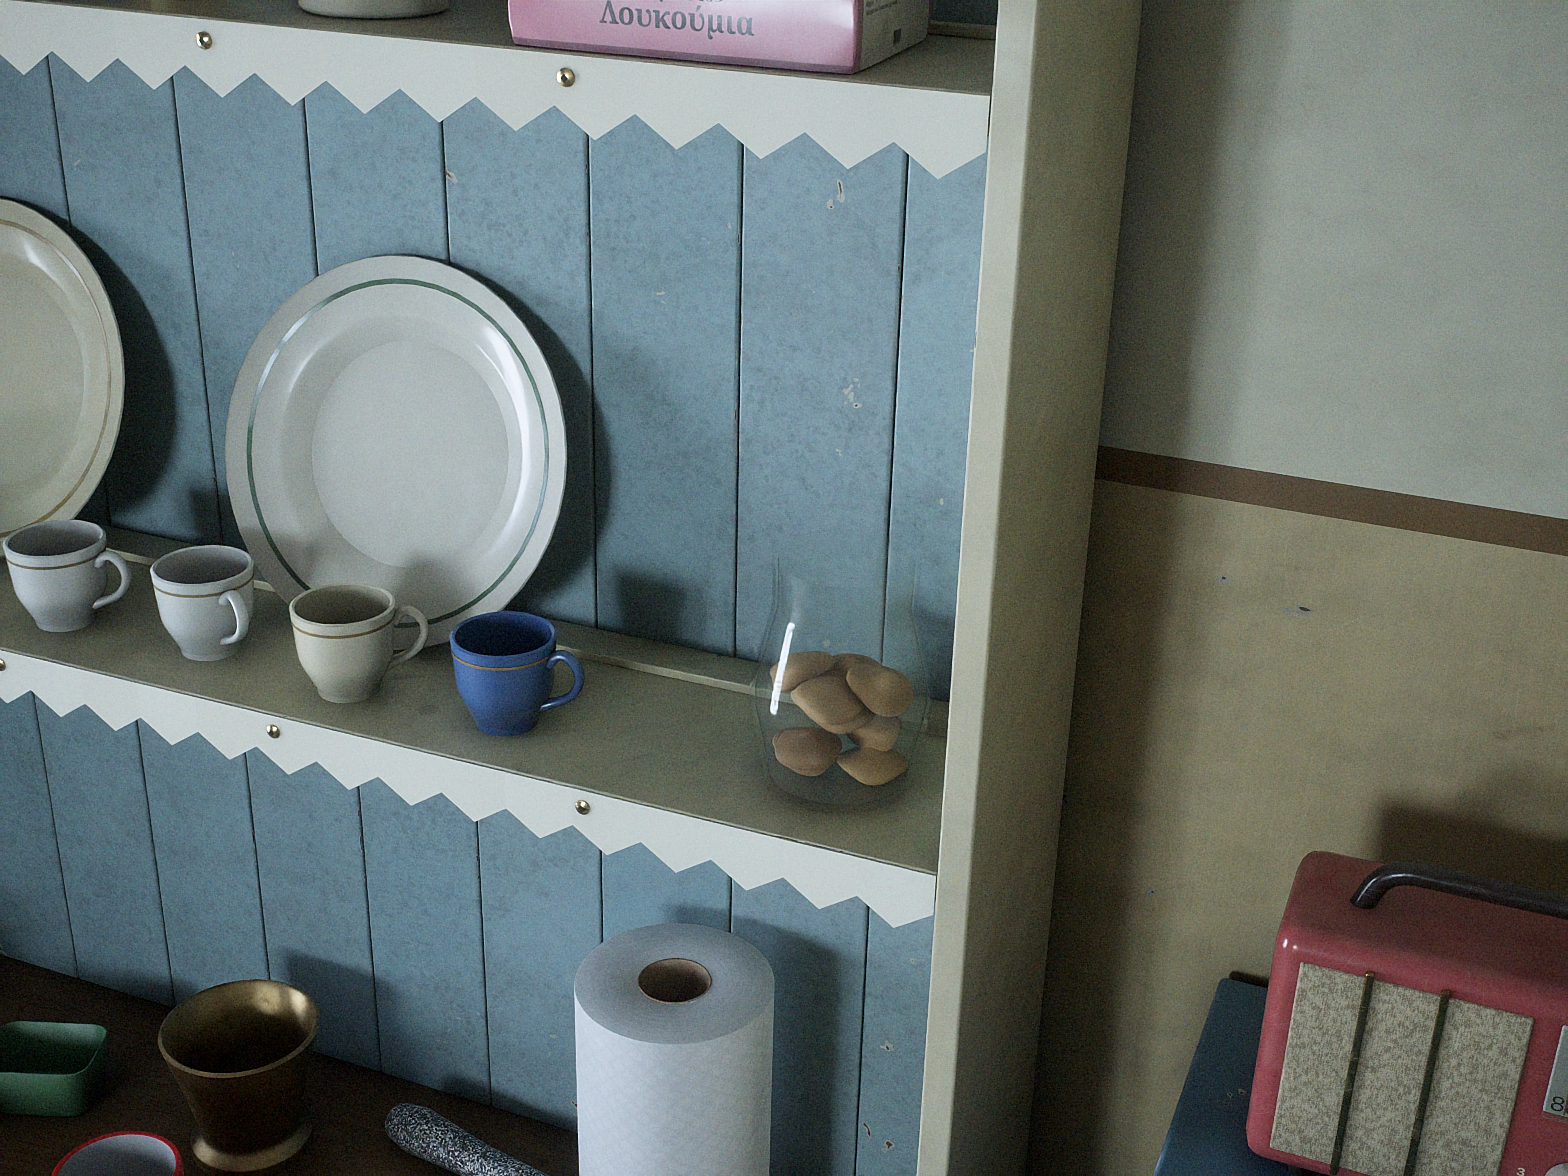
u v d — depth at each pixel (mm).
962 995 986
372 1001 1425
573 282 1122
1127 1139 1241
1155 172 994
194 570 1175
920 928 1207
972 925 976
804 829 1000
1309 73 946
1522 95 914
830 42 828
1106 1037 1216
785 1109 1309
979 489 870
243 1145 1340
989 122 807
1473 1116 932
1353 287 978
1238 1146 1015
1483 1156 938
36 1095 1385
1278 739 1091
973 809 938
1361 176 956
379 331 1178
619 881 1287
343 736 1083
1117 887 1170
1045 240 857
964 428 1063
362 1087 1437
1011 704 967
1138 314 1027
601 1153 1188
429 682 1138
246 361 1196
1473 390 975
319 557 1196
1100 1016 1212
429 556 1182
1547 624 1007
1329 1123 965
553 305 1133
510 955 1352
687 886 1266
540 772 1046
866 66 843
